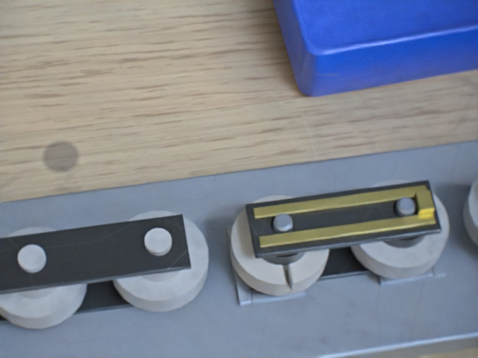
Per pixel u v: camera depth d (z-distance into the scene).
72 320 0.393
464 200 0.414
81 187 0.429
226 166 0.433
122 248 0.377
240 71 0.452
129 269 0.373
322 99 0.446
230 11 0.464
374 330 0.392
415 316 0.394
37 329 0.392
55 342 0.390
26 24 0.461
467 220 0.397
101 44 0.457
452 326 0.393
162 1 0.466
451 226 0.409
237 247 0.386
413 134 0.440
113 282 0.397
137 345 0.389
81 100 0.446
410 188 0.384
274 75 0.451
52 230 0.389
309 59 0.425
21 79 0.450
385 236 0.378
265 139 0.438
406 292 0.398
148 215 0.391
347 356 0.389
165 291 0.379
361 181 0.417
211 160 0.434
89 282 0.373
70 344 0.389
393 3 0.463
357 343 0.390
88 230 0.380
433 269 0.400
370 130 0.440
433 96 0.447
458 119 0.443
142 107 0.444
